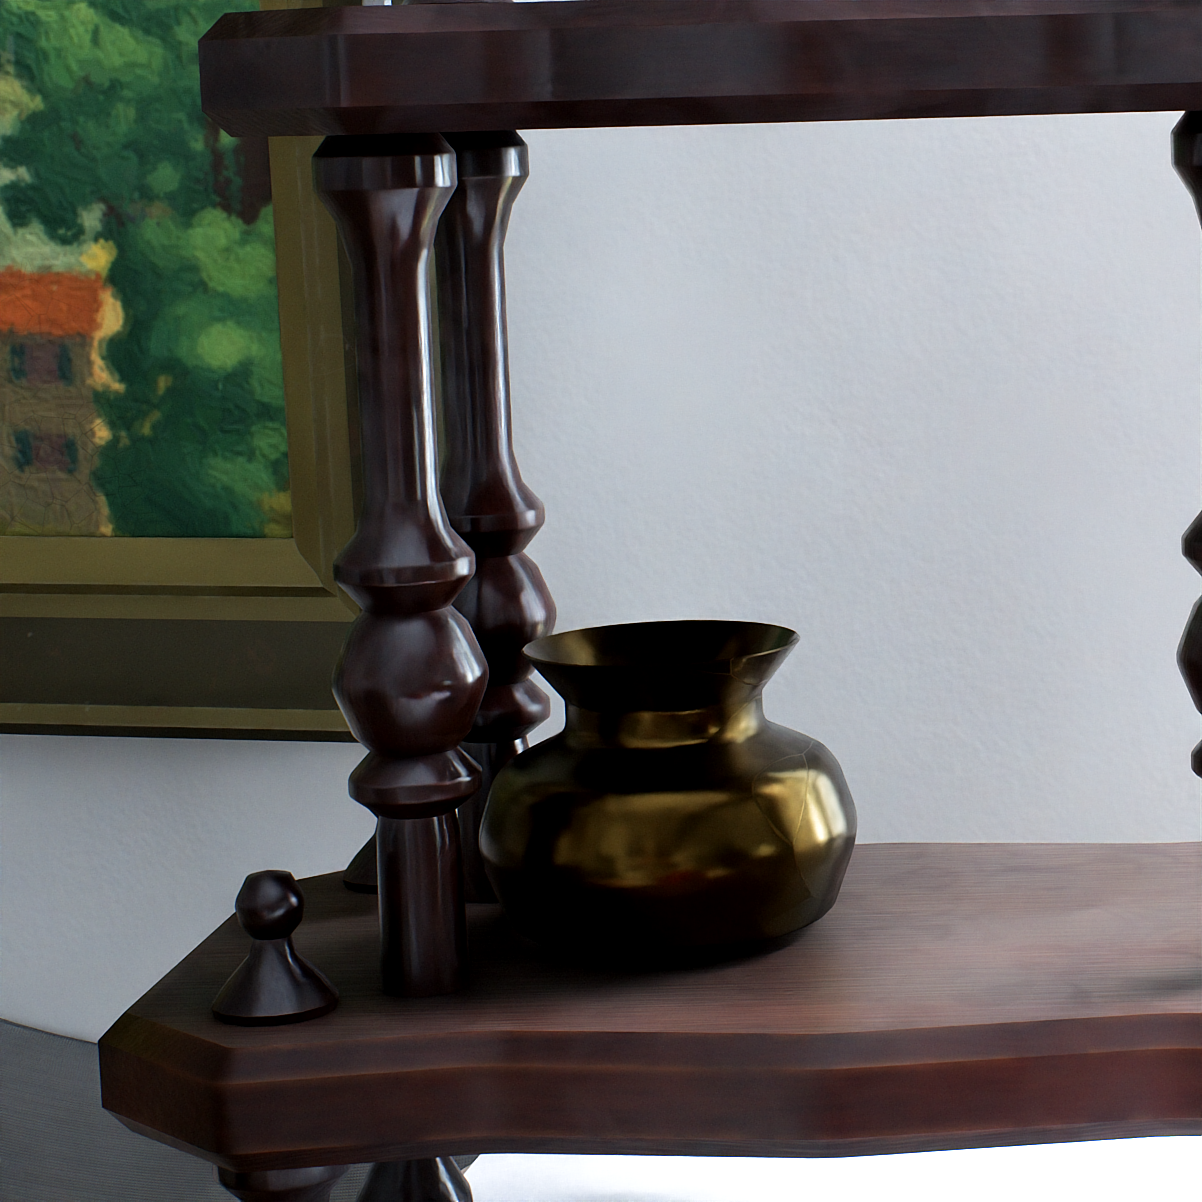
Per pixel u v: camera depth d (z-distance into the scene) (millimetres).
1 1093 1386
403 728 921
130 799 1379
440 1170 1077
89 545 1348
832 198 1276
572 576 1319
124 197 1332
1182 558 1255
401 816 930
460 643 929
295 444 1317
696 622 1031
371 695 917
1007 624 1275
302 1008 913
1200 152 906
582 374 1309
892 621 1287
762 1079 883
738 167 1284
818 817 970
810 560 1293
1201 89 885
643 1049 891
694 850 944
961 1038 889
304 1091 886
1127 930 986
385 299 917
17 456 1358
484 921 1019
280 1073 886
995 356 1266
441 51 886
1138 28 885
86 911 1390
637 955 960
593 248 1302
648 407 1303
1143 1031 894
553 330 1310
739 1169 1129
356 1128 889
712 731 971
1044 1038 891
